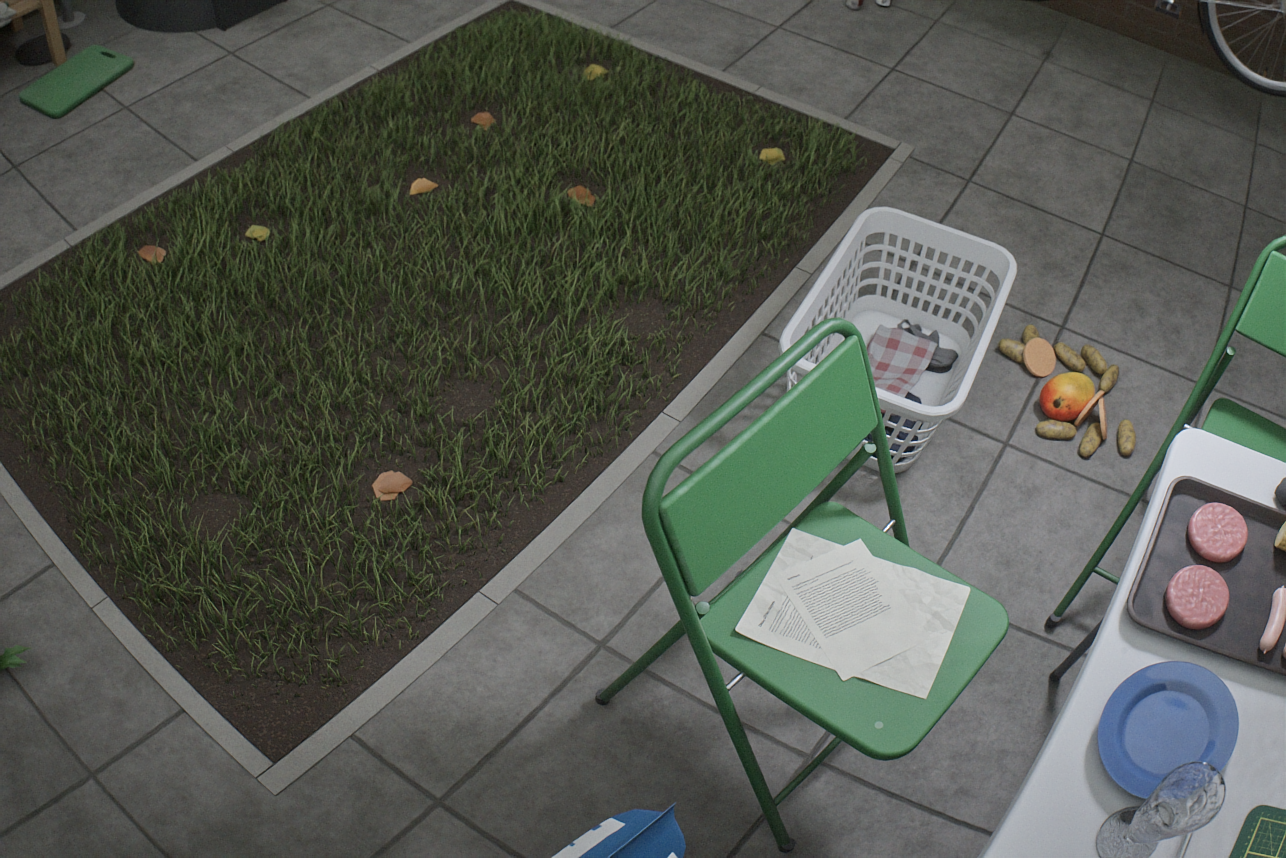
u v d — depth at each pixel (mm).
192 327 2289
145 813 1205
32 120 3006
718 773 1394
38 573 1620
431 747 1428
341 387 2169
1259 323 1445
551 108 3110
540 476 1985
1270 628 841
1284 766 674
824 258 2590
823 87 3316
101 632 1533
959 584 1276
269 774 1329
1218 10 3387
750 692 1543
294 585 1704
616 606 1717
